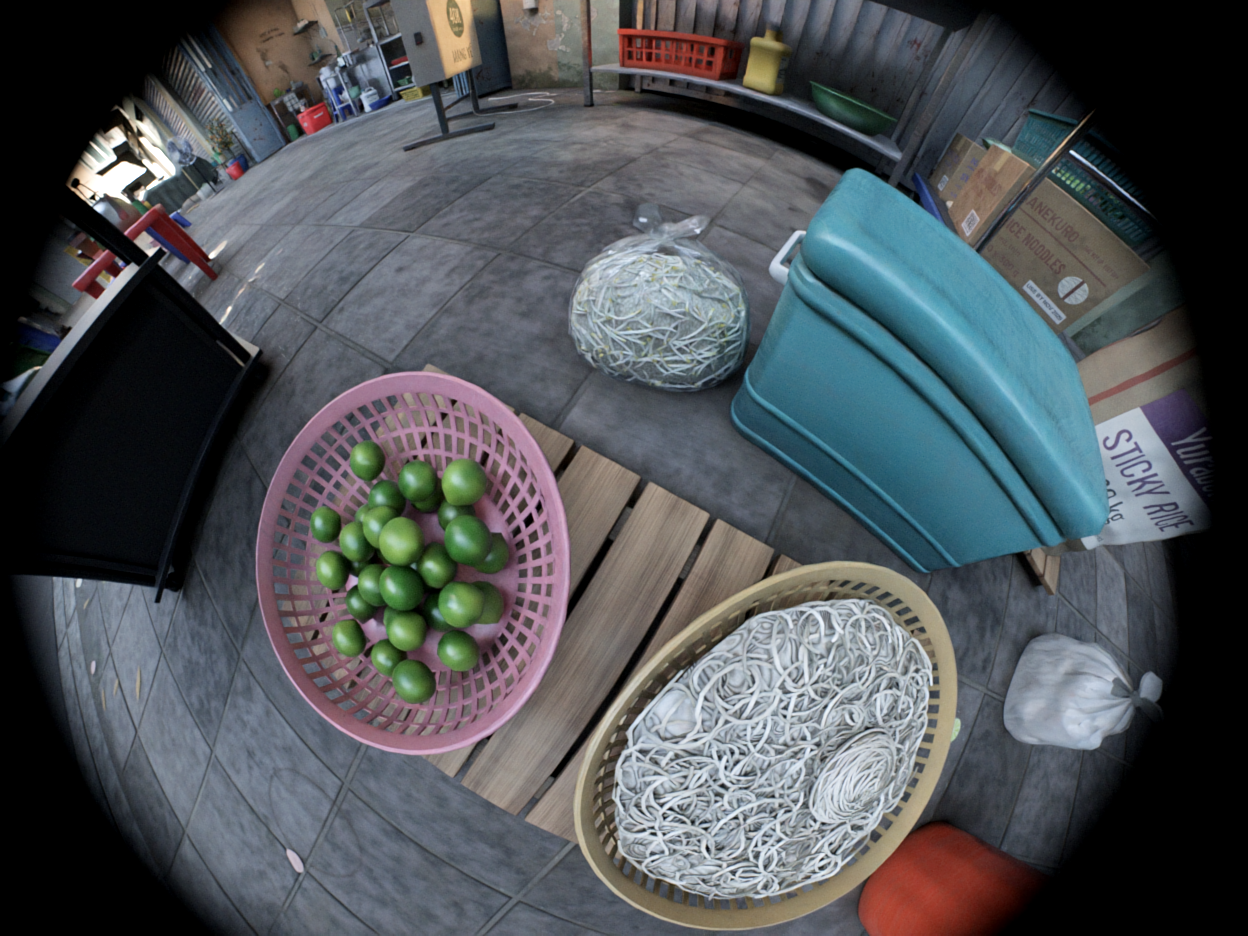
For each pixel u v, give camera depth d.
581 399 0.487
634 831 0.203
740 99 1.069
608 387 0.493
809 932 0.181
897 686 0.222
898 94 0.593
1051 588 0.299
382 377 0.309
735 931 0.201
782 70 0.621
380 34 1.813
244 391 0.526
